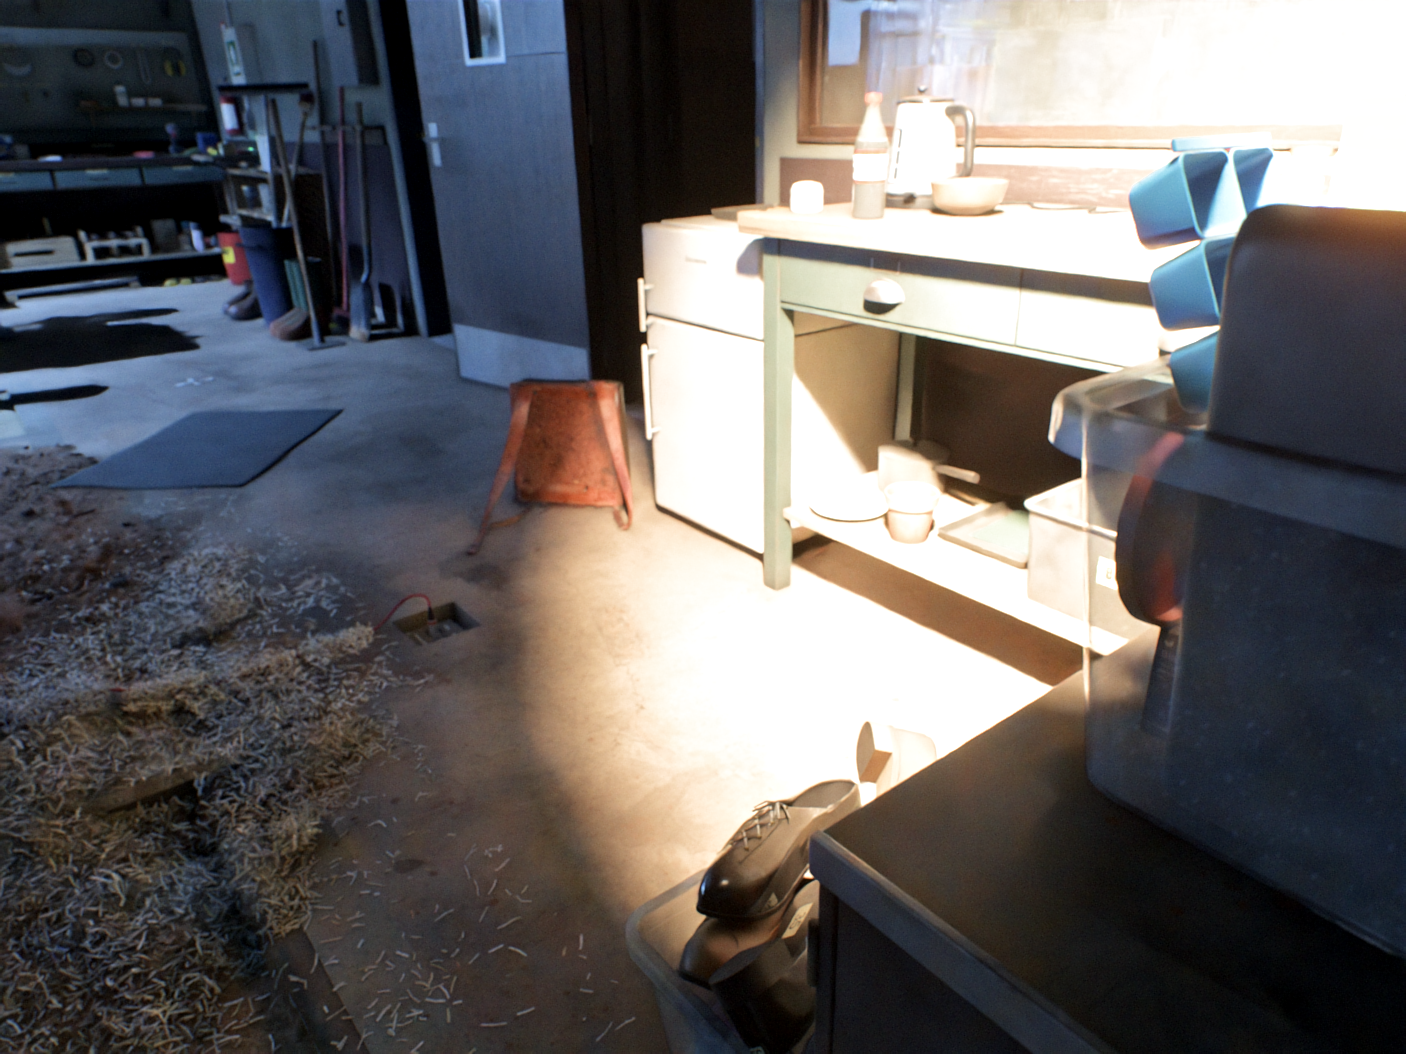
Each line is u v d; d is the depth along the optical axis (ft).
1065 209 6.500
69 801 5.314
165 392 13.865
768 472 7.433
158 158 21.882
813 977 1.869
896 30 14.340
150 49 22.386
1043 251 4.937
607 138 11.477
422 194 16.139
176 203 23.708
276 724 6.053
